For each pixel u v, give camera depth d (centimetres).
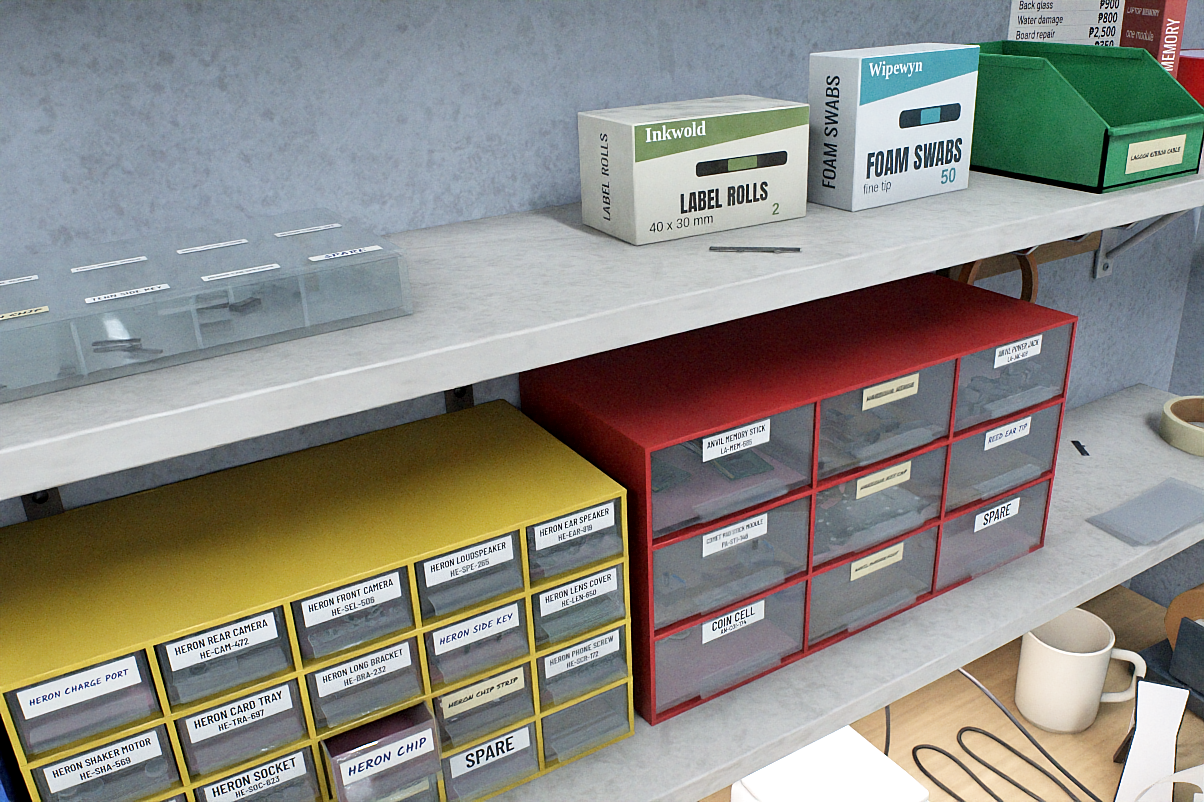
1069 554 74.7
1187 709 94.1
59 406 35.6
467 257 51.8
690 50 63.9
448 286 47.1
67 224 49.0
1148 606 109.4
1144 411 97.1
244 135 52.0
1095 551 74.9
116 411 34.9
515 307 43.8
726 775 57.0
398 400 39.1
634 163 50.7
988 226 53.6
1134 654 90.2
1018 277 88.0
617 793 55.0
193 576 46.7
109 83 48.0
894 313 70.7
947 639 66.1
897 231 53.2
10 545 49.9
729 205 54.2
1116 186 60.2
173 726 44.0
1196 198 62.9
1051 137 61.5
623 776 56.1
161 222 51.3
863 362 62.4
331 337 41.2
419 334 41.1
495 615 51.2
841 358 63.2
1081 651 95.2
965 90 59.4
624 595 55.3
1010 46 73.9
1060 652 88.7
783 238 52.7
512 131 59.5
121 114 48.7
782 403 57.2
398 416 61.7
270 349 40.2
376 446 58.9
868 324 68.8
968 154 61.3
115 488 54.3
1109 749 89.9
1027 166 63.5
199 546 49.2
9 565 48.1
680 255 50.4
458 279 48.1
